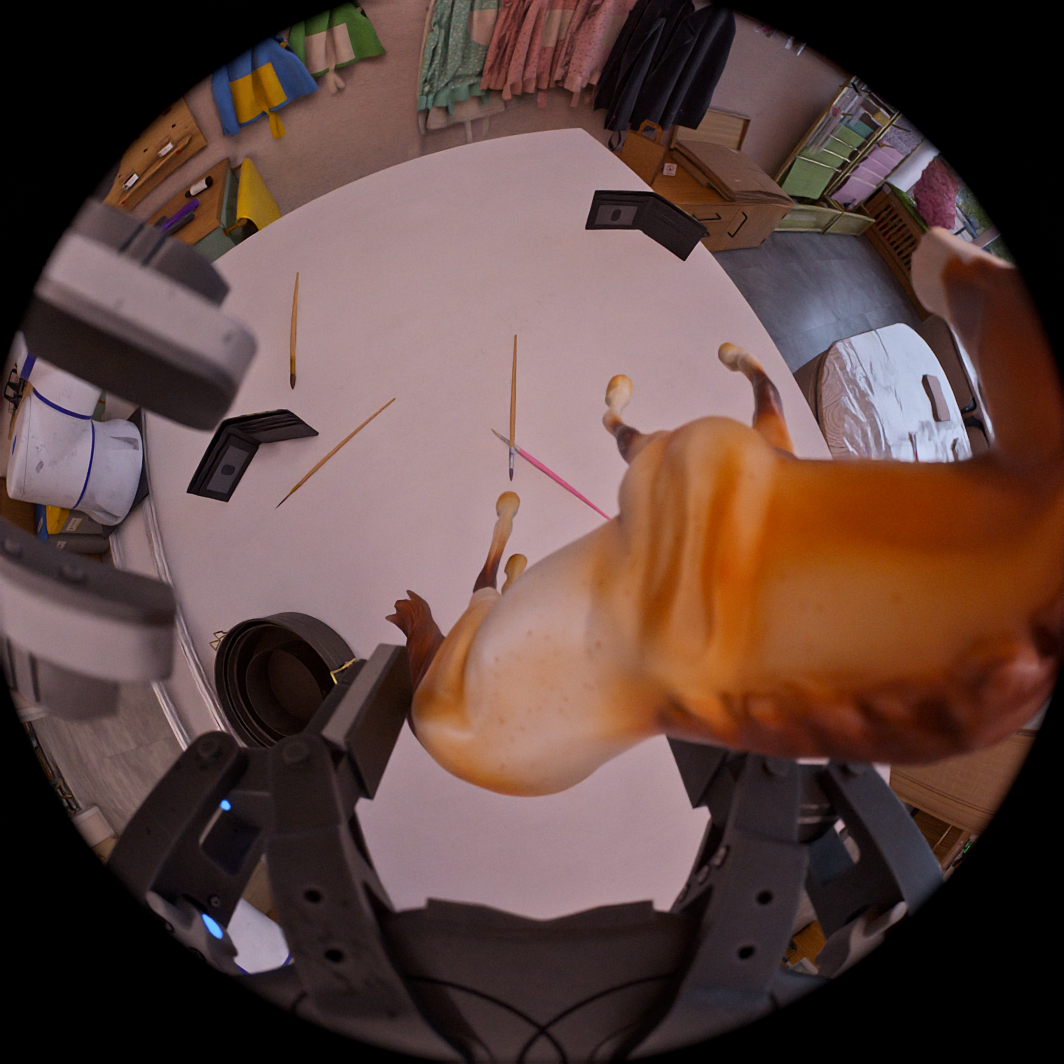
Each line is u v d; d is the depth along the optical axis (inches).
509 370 18.66
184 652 15.17
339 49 9.63
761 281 59.20
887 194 46.54
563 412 18.67
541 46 17.15
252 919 7.47
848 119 20.19
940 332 33.43
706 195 41.99
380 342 18.30
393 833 16.00
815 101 21.38
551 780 2.73
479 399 18.41
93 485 11.61
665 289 19.91
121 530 15.89
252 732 13.85
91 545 38.32
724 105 30.37
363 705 2.58
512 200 19.82
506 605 2.99
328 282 18.40
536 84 24.16
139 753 40.38
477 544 17.82
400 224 19.09
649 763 17.47
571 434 18.60
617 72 22.37
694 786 2.51
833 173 43.41
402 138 28.70
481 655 2.87
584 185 20.43
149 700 42.77
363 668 3.05
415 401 18.17
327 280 18.41
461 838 16.30
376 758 2.62
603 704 2.21
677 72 21.11
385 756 2.82
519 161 20.33
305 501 17.33
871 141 24.03
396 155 31.12
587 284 19.50
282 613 15.97
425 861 15.93
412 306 18.61
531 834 16.62
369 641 17.02
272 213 25.47
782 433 3.10
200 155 13.56
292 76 10.35
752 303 58.24
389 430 17.95
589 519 18.31
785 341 58.09
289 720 15.56
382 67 16.01
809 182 47.99
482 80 21.35
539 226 19.72
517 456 18.31
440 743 2.76
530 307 19.08
